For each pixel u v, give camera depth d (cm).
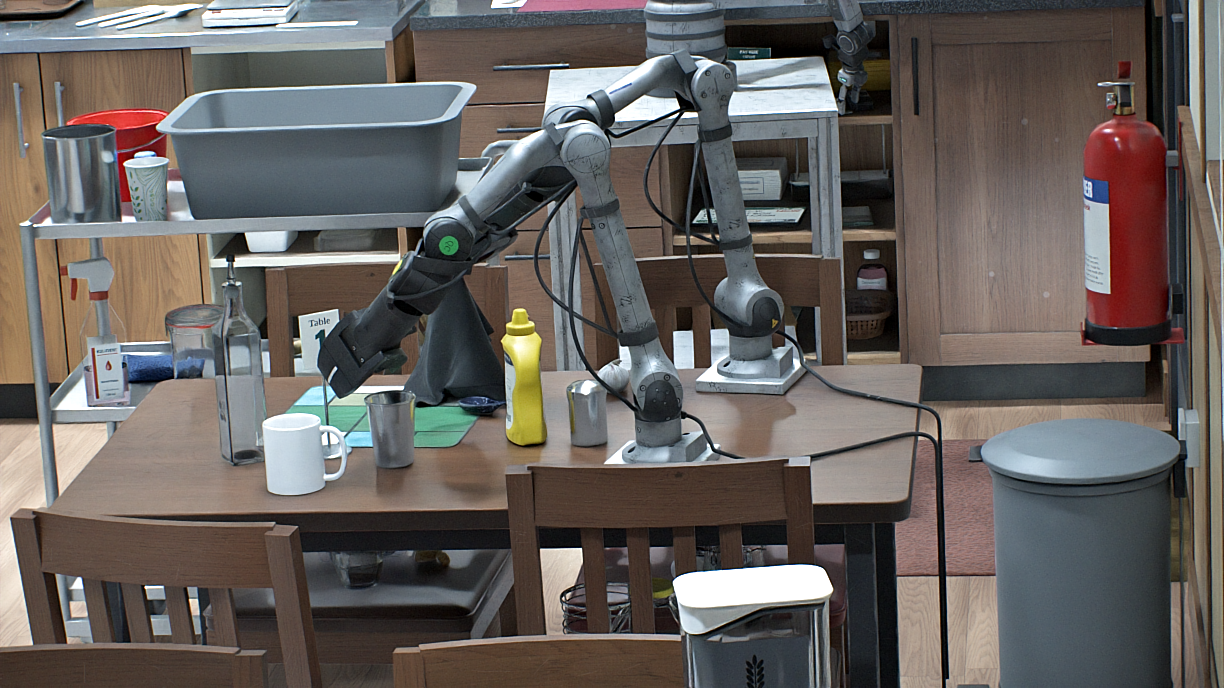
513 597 576.2
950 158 775.5
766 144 835.8
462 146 786.2
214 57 810.2
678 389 489.9
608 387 488.2
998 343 784.2
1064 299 780.7
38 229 615.4
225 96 646.9
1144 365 788.9
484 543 490.5
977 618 654.7
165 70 790.0
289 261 799.5
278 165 614.9
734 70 730.7
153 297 804.0
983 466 745.0
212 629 541.7
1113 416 777.2
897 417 516.3
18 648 400.2
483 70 781.2
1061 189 774.5
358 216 609.9
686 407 527.3
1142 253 617.7
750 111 708.2
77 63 791.8
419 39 781.0
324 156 613.5
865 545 483.6
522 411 510.6
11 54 793.0
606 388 488.3
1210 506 575.0
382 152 612.3
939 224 779.5
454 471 501.8
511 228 488.4
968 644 641.4
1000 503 589.3
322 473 496.8
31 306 616.5
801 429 513.0
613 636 393.5
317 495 494.1
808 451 502.1
